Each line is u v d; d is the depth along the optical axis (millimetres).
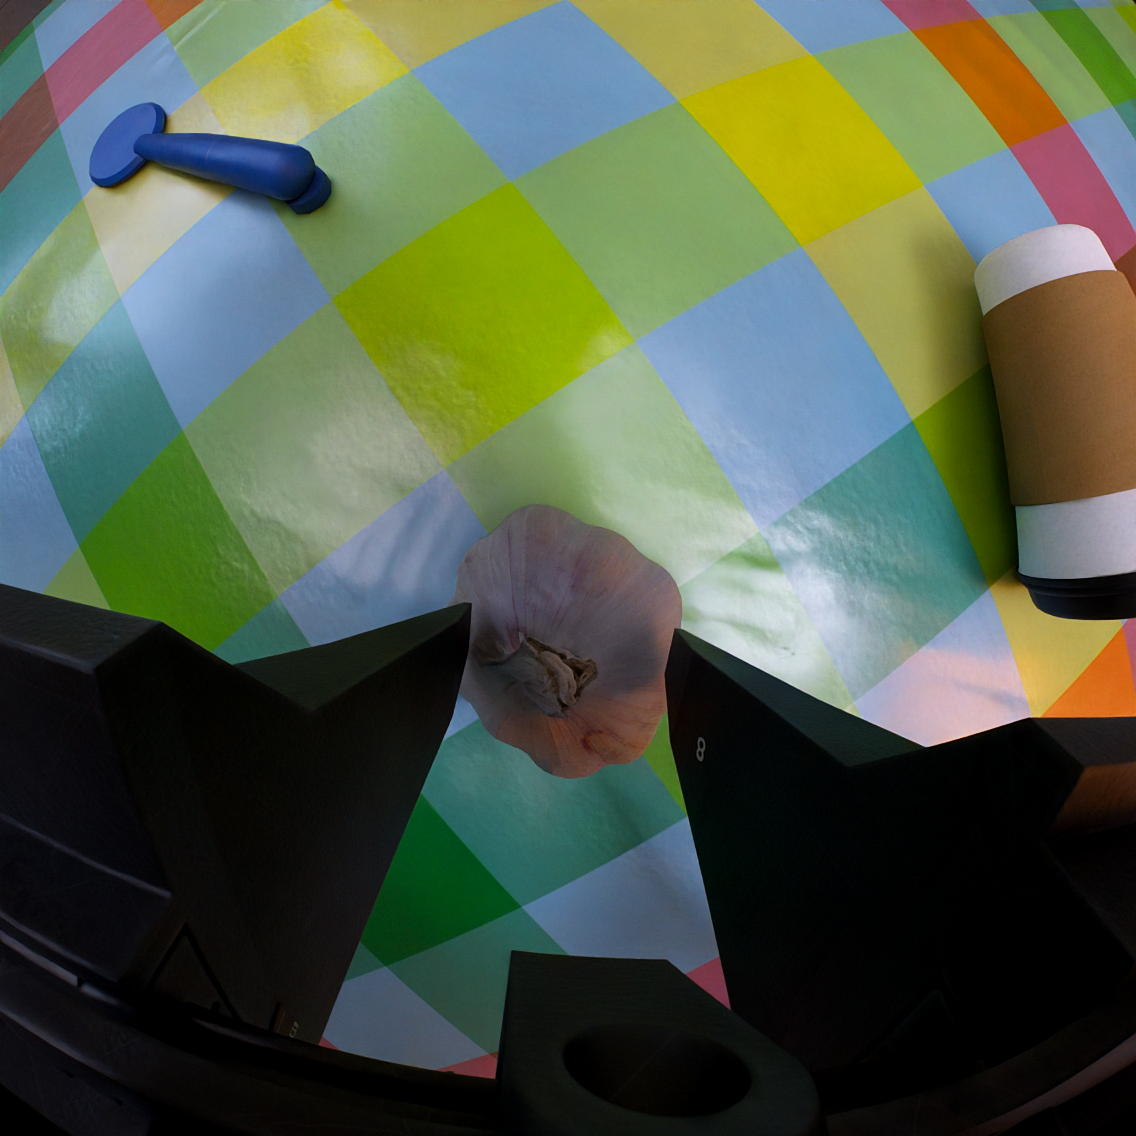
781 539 145
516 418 141
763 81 127
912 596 147
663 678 107
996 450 141
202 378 138
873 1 120
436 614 89
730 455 142
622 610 104
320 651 62
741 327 138
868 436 141
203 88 125
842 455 142
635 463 142
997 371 122
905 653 149
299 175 117
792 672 149
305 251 134
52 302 133
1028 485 117
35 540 143
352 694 53
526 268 136
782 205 133
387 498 143
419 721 75
